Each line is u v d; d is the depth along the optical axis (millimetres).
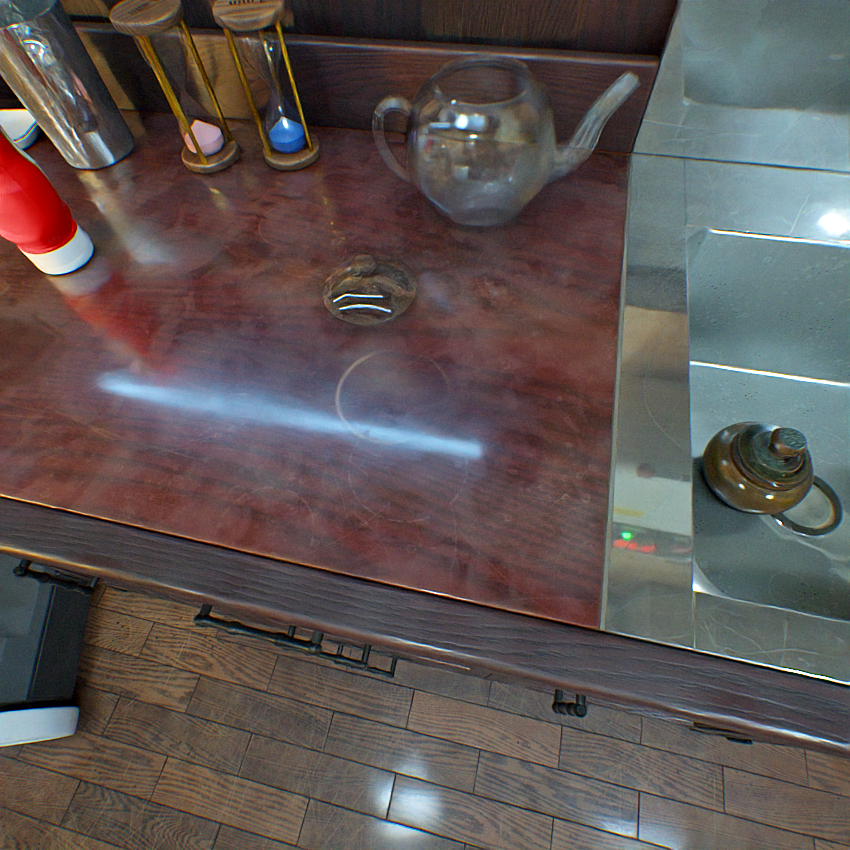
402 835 890
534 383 317
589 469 287
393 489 286
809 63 346
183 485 293
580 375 318
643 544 265
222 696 1012
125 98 485
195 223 408
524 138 434
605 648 241
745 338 466
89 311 365
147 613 1098
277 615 257
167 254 391
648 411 303
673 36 350
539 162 426
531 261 369
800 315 429
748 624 243
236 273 377
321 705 996
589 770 924
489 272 365
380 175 427
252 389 324
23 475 301
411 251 380
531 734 956
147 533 280
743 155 408
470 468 290
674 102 386
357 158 440
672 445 292
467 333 339
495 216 395
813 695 227
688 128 400
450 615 251
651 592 253
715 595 251
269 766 950
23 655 886
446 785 923
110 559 273
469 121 432
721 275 412
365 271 371
